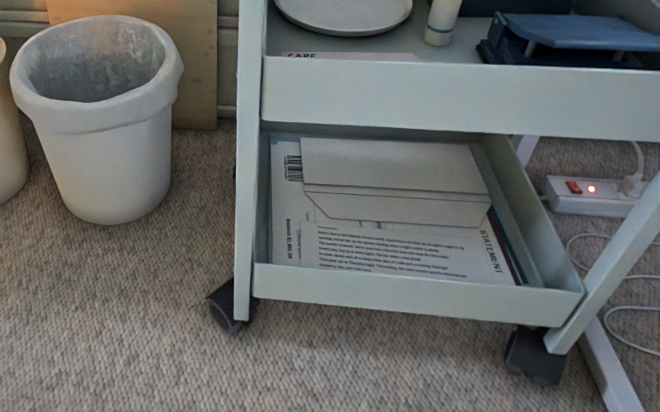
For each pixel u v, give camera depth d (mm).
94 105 686
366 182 743
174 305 748
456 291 570
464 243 663
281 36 566
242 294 624
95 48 891
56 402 654
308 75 429
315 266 646
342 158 782
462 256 648
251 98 449
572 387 641
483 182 734
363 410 632
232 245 823
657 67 459
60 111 688
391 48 539
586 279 548
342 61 417
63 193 858
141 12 932
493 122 432
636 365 658
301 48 546
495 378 653
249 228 551
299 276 591
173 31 941
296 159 792
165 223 862
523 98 415
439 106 430
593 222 828
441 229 682
